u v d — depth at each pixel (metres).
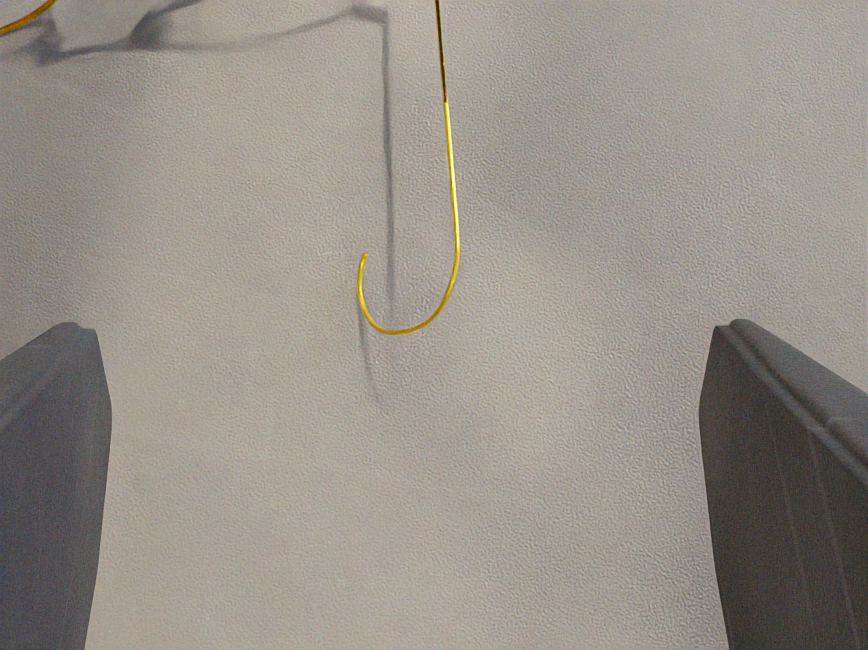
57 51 0.458
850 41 0.460
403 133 0.452
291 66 0.457
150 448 0.429
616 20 0.461
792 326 0.439
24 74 0.456
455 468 0.428
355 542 0.423
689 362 0.436
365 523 0.424
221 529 0.424
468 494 0.426
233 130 0.452
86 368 0.143
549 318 0.439
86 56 0.458
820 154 0.451
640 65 0.458
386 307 0.439
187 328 0.438
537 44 0.459
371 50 0.459
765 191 0.448
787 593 0.125
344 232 0.445
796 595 0.122
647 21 0.461
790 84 0.457
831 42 0.460
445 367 0.435
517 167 0.450
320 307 0.439
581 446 0.430
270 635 0.417
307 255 0.443
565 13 0.462
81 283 0.441
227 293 0.440
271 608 0.419
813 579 0.118
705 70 0.458
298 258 0.443
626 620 0.418
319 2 0.462
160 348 0.436
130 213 0.446
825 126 0.453
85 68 0.457
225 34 0.460
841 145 0.452
